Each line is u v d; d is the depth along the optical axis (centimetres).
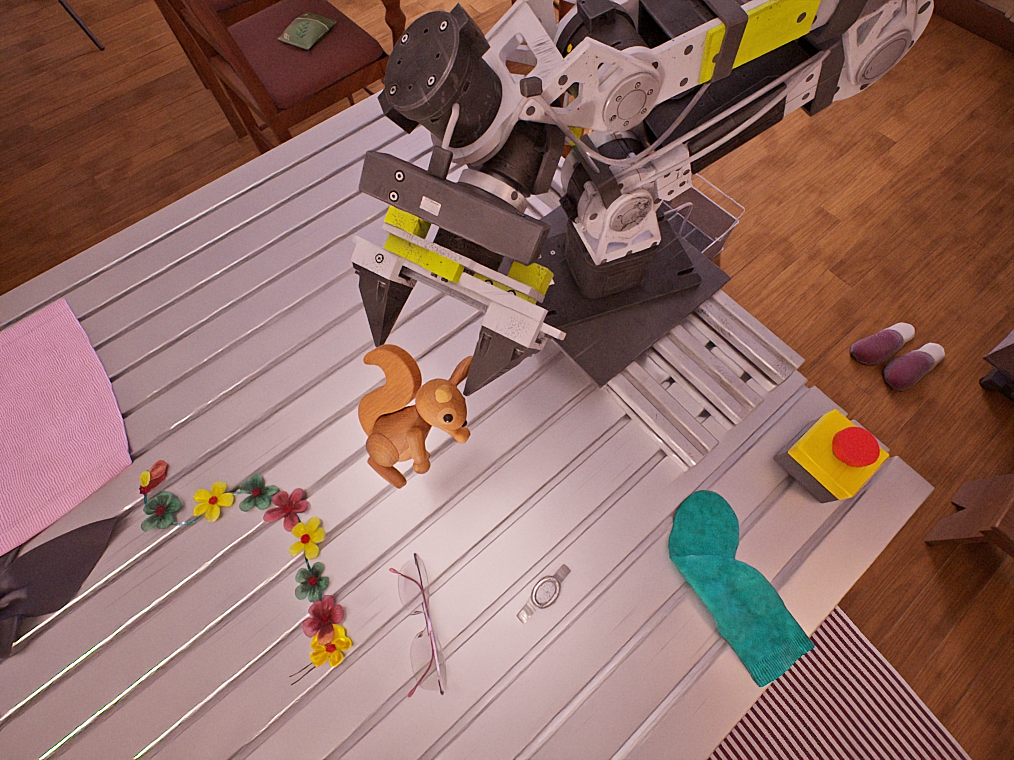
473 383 37.7
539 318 33.9
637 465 53.7
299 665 46.5
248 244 66.9
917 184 181.0
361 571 49.8
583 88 29.8
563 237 59.5
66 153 194.7
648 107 32.8
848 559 49.5
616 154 41.0
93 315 62.7
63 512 52.4
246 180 71.6
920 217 174.8
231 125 190.7
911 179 182.1
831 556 49.6
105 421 56.5
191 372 59.7
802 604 47.9
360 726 45.4
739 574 47.3
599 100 31.1
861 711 115.3
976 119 194.1
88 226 179.4
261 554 50.6
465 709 44.8
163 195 184.9
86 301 63.5
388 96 29.2
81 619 48.4
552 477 53.4
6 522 51.6
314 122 199.5
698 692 45.1
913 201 177.8
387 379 38.6
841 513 52.0
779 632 46.3
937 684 117.7
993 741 113.0
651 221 46.2
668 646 46.6
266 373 58.9
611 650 46.6
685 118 40.4
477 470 53.8
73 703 45.5
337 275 64.6
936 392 147.9
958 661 119.6
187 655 47.0
